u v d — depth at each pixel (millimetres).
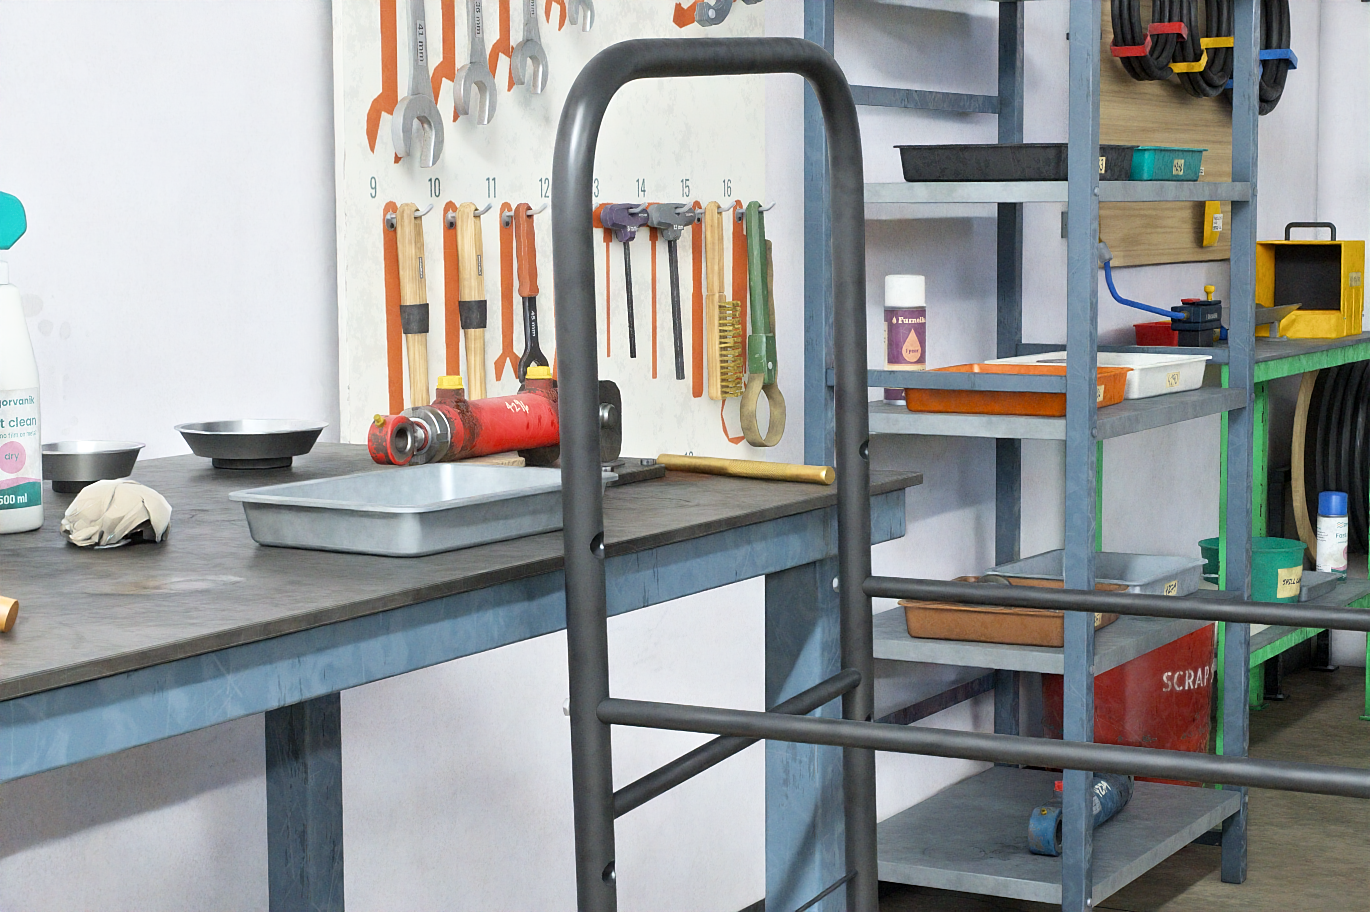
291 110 2920
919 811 4312
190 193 2777
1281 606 2150
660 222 3505
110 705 1531
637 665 3644
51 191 2595
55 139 2596
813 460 3944
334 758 2774
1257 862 4606
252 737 2908
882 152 4265
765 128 3906
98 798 2693
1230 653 4429
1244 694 4429
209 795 2848
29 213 2569
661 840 3725
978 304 4638
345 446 2784
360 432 3001
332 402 3009
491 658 3322
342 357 2978
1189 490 5698
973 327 4623
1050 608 2242
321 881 2764
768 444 3760
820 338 3920
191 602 1708
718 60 2018
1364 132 6388
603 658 1894
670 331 3614
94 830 2690
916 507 4443
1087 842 3797
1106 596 2216
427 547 1917
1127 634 3984
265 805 2934
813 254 3914
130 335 2705
